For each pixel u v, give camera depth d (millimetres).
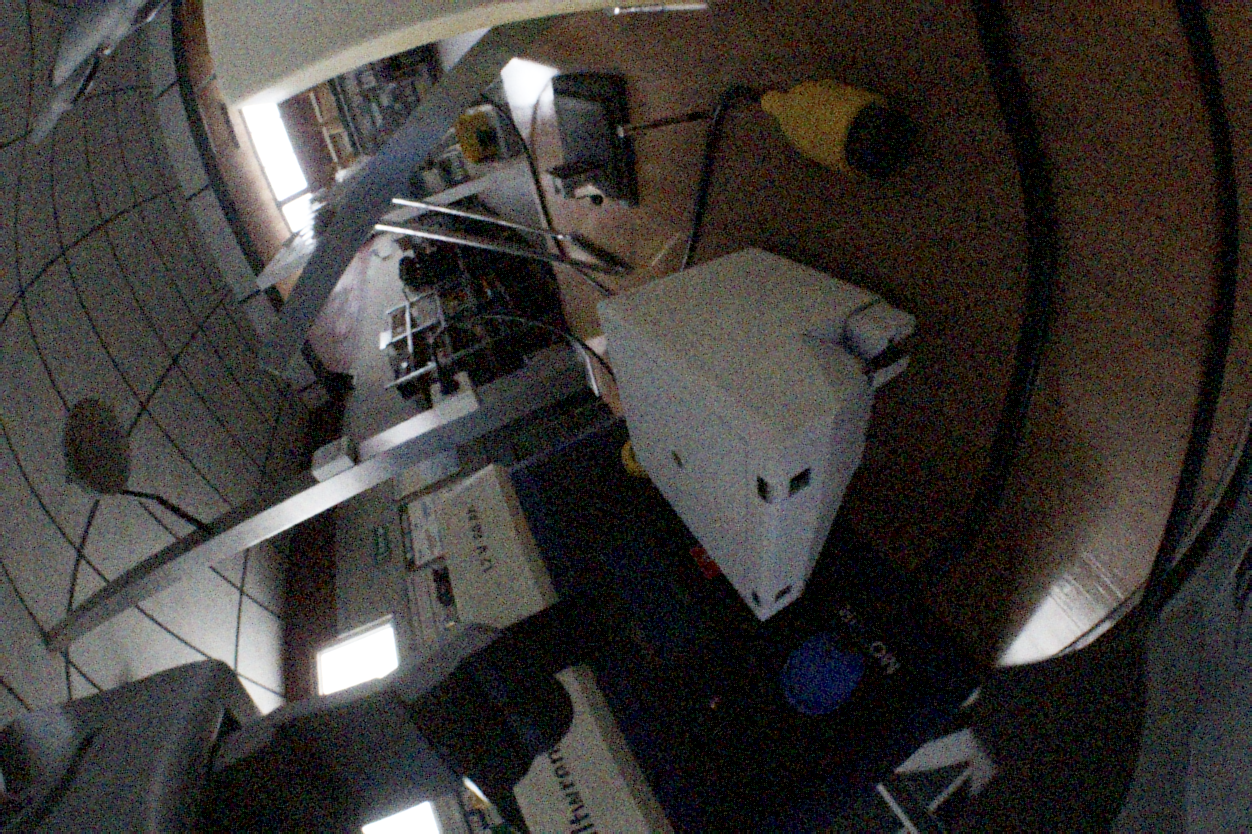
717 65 187
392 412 3976
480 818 1468
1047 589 126
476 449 3380
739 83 181
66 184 765
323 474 675
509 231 5712
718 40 175
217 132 5517
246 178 6866
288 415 3756
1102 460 94
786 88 159
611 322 198
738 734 181
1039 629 132
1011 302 114
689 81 213
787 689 185
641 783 172
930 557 123
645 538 276
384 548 2780
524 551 280
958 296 134
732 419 128
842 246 179
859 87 128
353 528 2960
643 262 392
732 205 238
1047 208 83
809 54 138
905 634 198
